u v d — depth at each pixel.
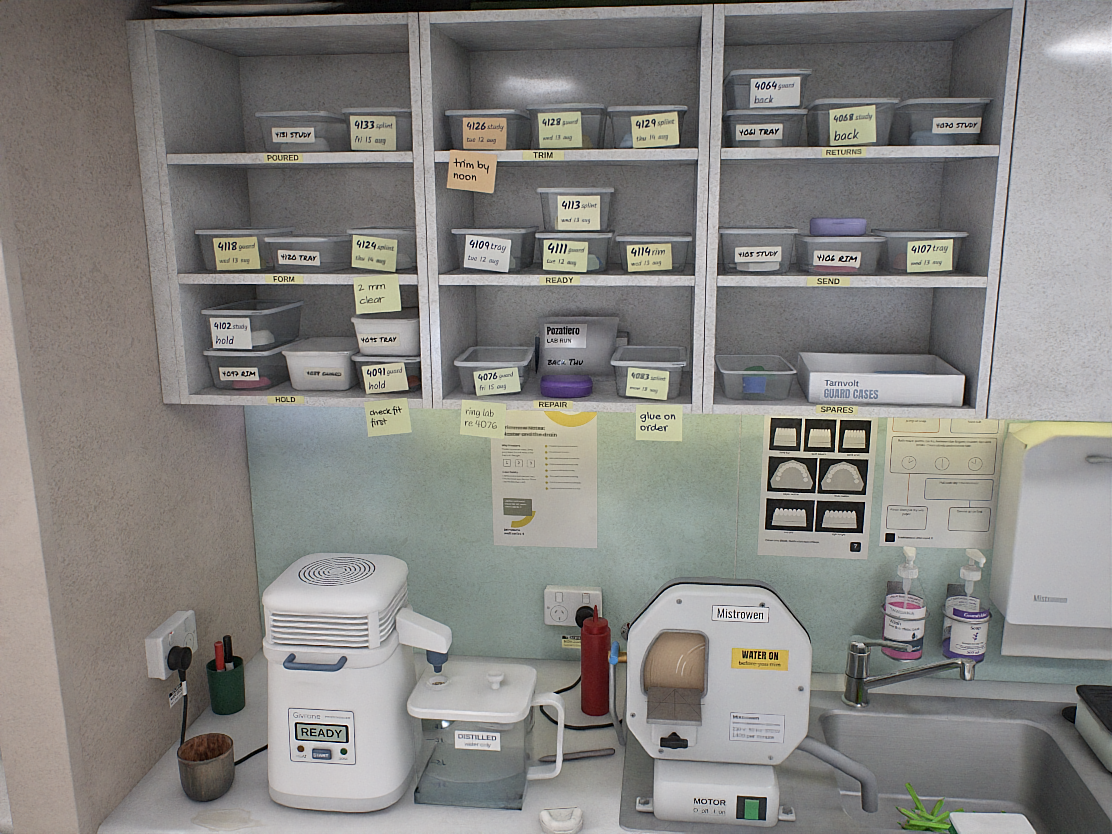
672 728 1.470
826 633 1.907
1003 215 1.415
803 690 1.464
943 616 1.873
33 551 1.320
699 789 1.455
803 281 1.468
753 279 1.476
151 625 1.610
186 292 1.608
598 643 1.738
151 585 1.608
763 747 1.492
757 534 1.878
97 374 1.444
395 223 1.818
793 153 1.429
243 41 1.606
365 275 1.542
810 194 1.723
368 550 1.978
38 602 1.337
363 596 1.433
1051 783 1.691
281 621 1.447
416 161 1.493
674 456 1.862
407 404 1.582
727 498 1.869
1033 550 1.719
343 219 1.828
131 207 1.526
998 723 1.752
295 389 1.663
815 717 1.759
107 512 1.477
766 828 1.452
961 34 1.575
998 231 1.421
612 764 1.621
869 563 1.866
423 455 1.919
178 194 1.576
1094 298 1.427
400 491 1.942
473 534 1.945
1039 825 1.714
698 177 1.452
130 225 1.525
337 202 1.822
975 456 1.795
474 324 1.821
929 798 1.789
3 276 1.236
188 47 1.599
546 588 1.929
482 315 1.839
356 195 1.815
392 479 1.938
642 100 1.720
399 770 1.506
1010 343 1.454
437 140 1.509
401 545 1.968
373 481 1.943
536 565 1.944
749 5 1.391
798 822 1.465
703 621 1.457
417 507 1.945
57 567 1.352
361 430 1.922
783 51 1.676
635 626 1.483
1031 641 1.827
